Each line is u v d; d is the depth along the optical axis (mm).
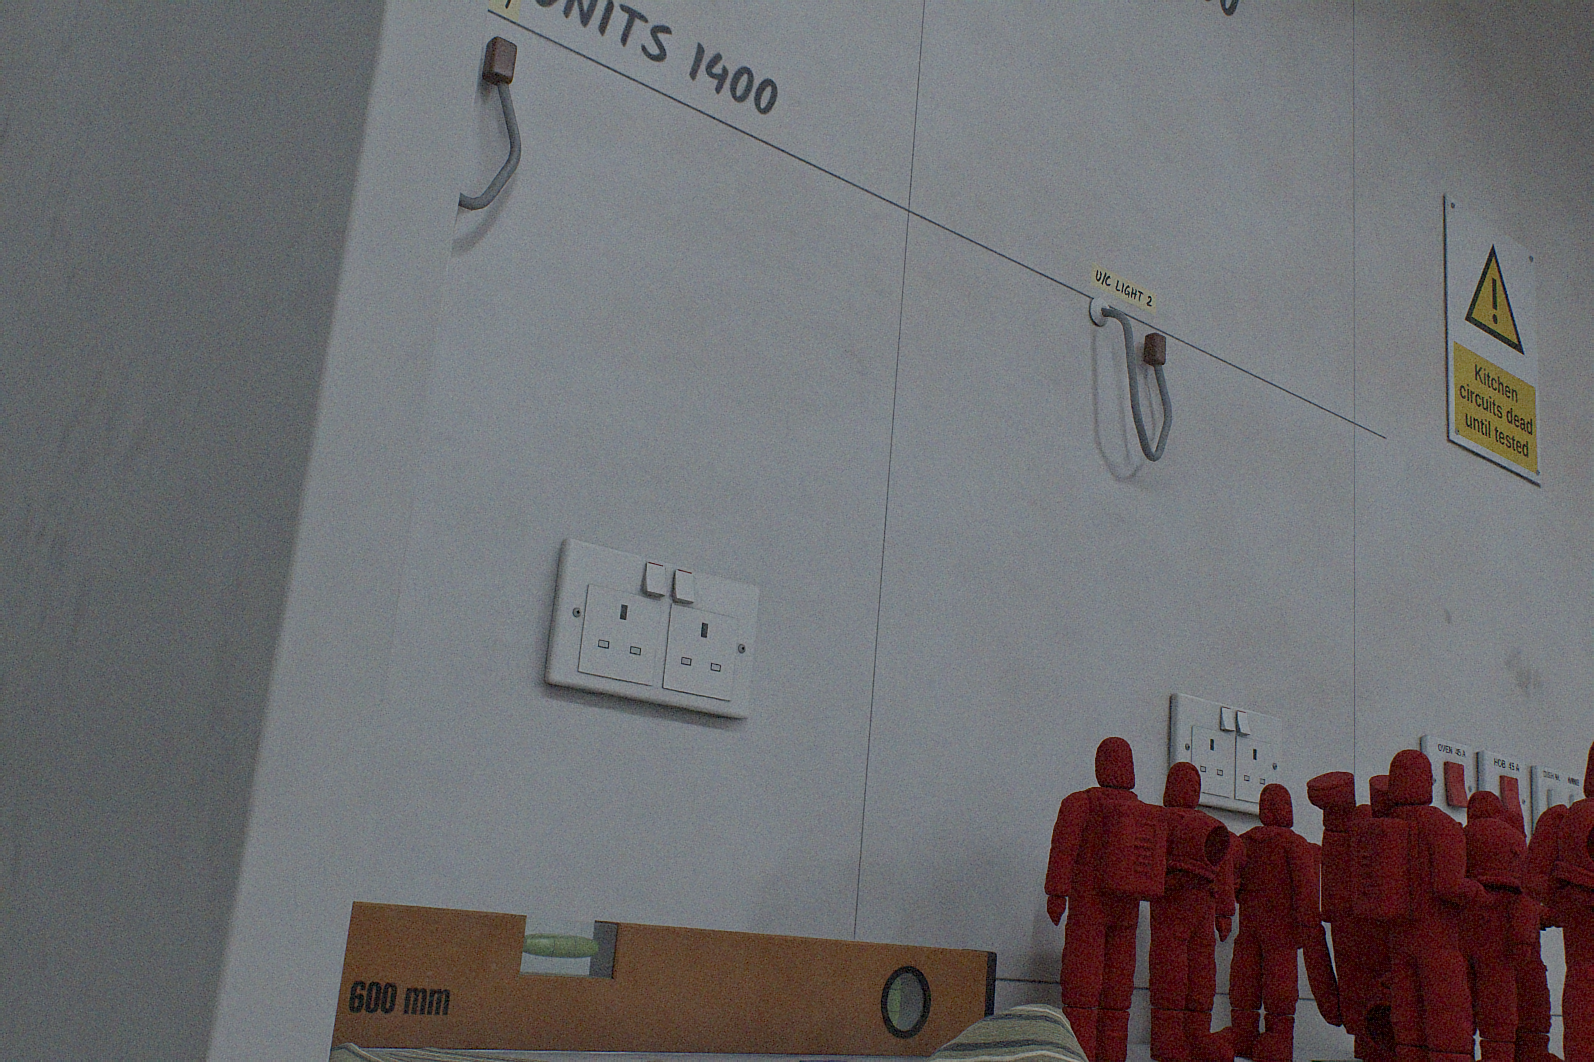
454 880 842
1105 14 1331
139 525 293
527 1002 703
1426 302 1628
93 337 356
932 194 1160
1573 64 1957
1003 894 1109
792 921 985
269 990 218
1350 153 1567
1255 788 1299
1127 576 1248
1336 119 1559
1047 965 1128
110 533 308
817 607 1033
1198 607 1303
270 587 232
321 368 236
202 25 342
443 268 251
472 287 898
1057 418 1218
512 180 925
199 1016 216
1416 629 1525
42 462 368
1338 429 1482
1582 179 1927
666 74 1012
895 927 1040
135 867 251
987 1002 902
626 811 917
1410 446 1566
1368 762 1438
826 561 1044
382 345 242
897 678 1071
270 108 287
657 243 988
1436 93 1706
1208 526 1327
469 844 850
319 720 227
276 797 222
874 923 1028
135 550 292
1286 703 1366
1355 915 897
